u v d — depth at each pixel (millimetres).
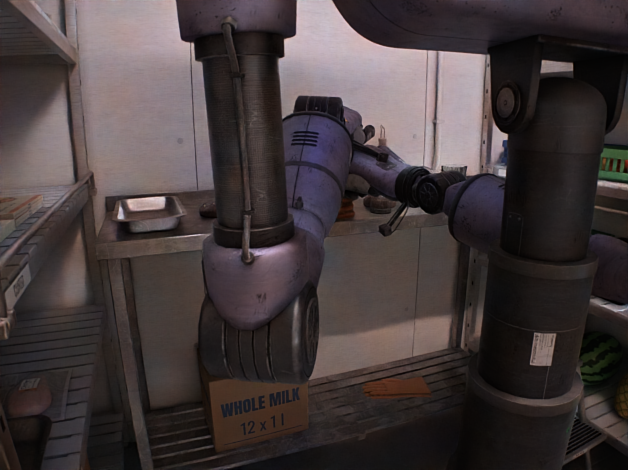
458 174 903
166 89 1319
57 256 1314
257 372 459
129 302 1368
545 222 472
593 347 1524
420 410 1499
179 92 1335
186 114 1358
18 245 476
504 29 398
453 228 829
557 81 450
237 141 403
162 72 1303
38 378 891
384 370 1768
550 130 447
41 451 665
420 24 405
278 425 1360
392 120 1618
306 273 466
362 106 1563
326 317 1713
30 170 1231
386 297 1793
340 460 1468
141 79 1286
